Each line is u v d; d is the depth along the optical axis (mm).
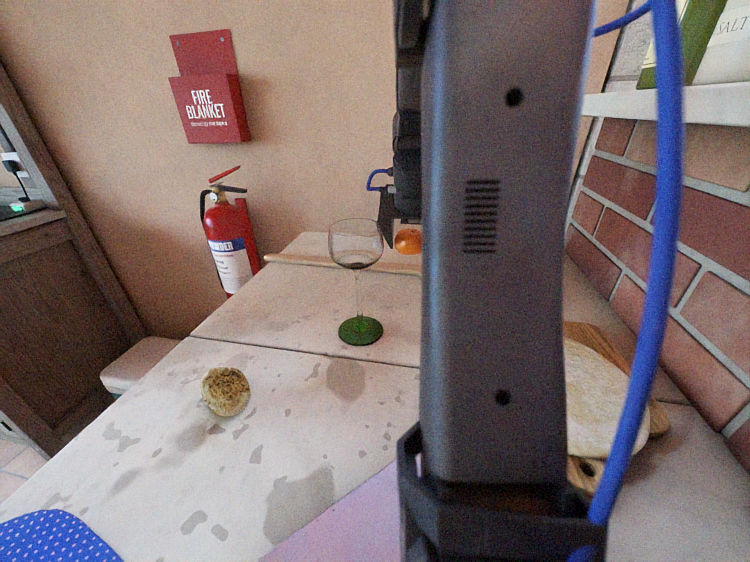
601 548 110
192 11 781
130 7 807
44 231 1109
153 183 1082
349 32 733
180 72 863
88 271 1289
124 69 896
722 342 317
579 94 112
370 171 894
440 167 122
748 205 307
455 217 124
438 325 130
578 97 112
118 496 285
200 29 799
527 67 109
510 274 126
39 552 247
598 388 343
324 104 827
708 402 328
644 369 97
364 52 747
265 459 311
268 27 763
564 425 124
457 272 127
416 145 403
